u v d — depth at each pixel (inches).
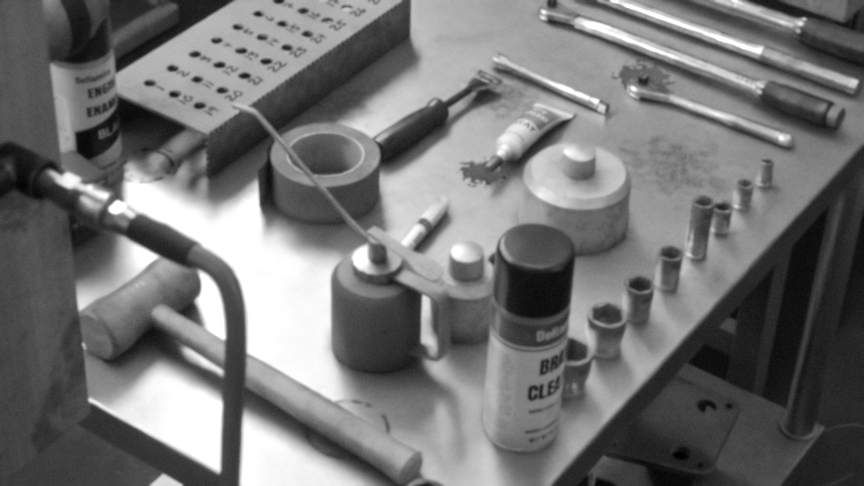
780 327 119.16
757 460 92.21
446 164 73.78
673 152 74.97
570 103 77.69
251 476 59.29
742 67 80.45
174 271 64.67
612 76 79.50
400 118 76.36
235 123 72.49
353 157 72.13
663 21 82.56
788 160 74.76
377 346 62.67
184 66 74.97
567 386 62.34
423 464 59.98
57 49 63.36
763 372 106.76
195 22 147.78
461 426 61.49
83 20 63.57
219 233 69.64
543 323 57.07
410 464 58.70
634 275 65.94
